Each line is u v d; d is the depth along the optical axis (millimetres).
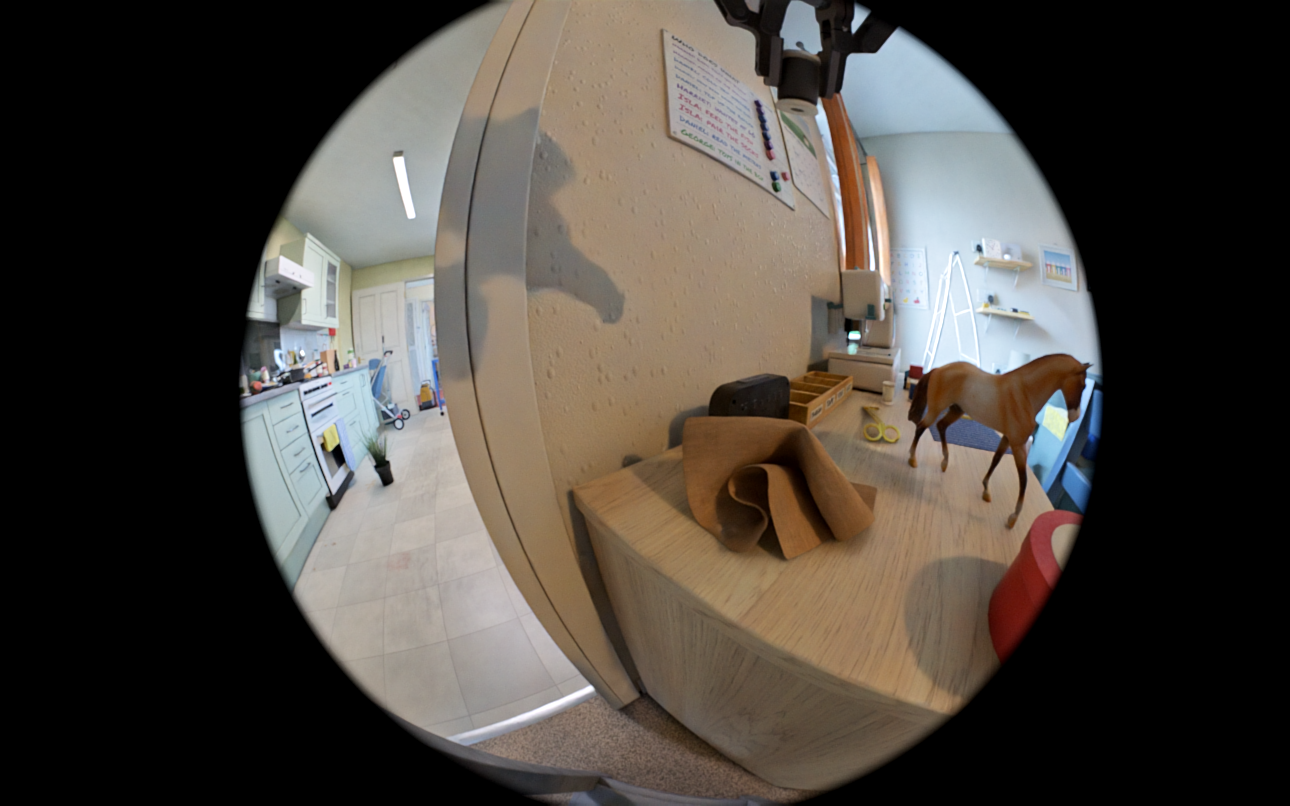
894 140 1040
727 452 208
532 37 102
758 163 415
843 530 151
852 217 712
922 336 1439
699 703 206
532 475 235
